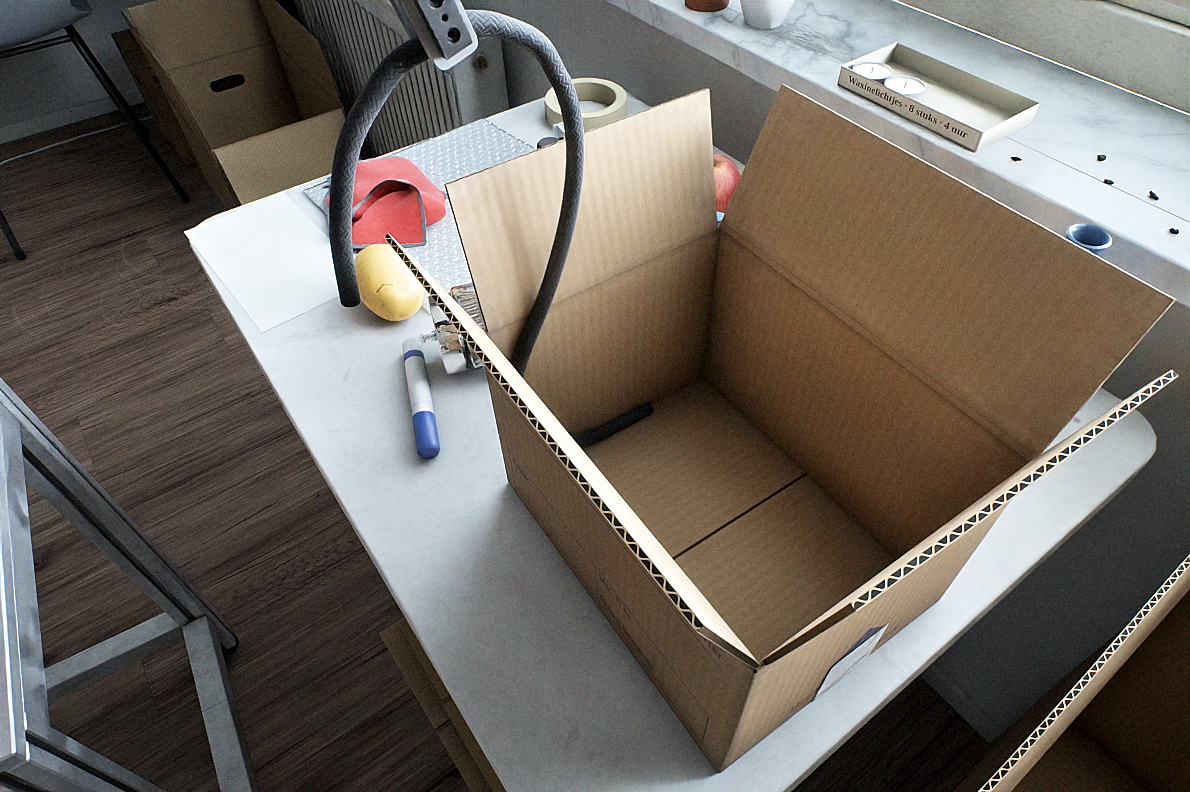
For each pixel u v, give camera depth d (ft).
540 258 1.514
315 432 2.046
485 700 1.558
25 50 5.968
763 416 1.955
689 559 1.749
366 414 2.086
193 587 3.726
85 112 8.011
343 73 5.974
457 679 1.589
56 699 3.590
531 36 1.134
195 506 4.717
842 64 2.573
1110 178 2.084
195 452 5.004
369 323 2.333
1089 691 1.433
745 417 2.032
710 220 1.718
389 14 4.641
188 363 5.562
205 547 4.519
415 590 1.728
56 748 1.884
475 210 1.388
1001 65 2.544
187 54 6.382
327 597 4.285
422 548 1.800
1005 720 3.543
